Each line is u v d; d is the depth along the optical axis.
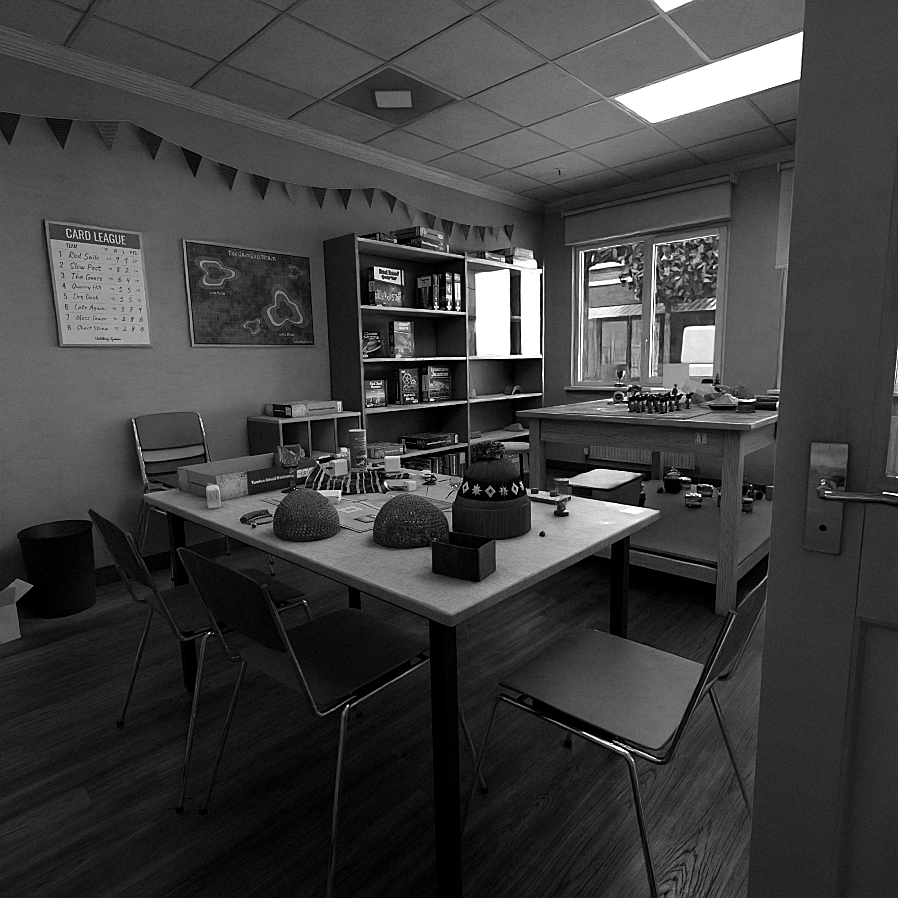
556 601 2.832
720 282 4.864
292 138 3.771
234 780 1.661
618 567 1.681
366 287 4.315
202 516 1.708
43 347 2.886
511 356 5.133
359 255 4.242
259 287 3.687
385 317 4.476
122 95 3.043
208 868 1.372
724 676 1.341
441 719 1.144
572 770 1.671
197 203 3.374
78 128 2.913
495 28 2.704
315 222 3.963
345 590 3.026
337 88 3.267
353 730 1.874
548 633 2.505
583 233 5.513
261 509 1.774
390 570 1.232
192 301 3.387
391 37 2.765
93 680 2.209
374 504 1.796
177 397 3.387
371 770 1.689
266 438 3.570
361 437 2.253
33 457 2.896
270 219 3.718
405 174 4.515
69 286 2.931
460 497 1.448
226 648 1.456
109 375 3.114
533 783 1.623
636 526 1.549
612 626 1.720
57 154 2.859
